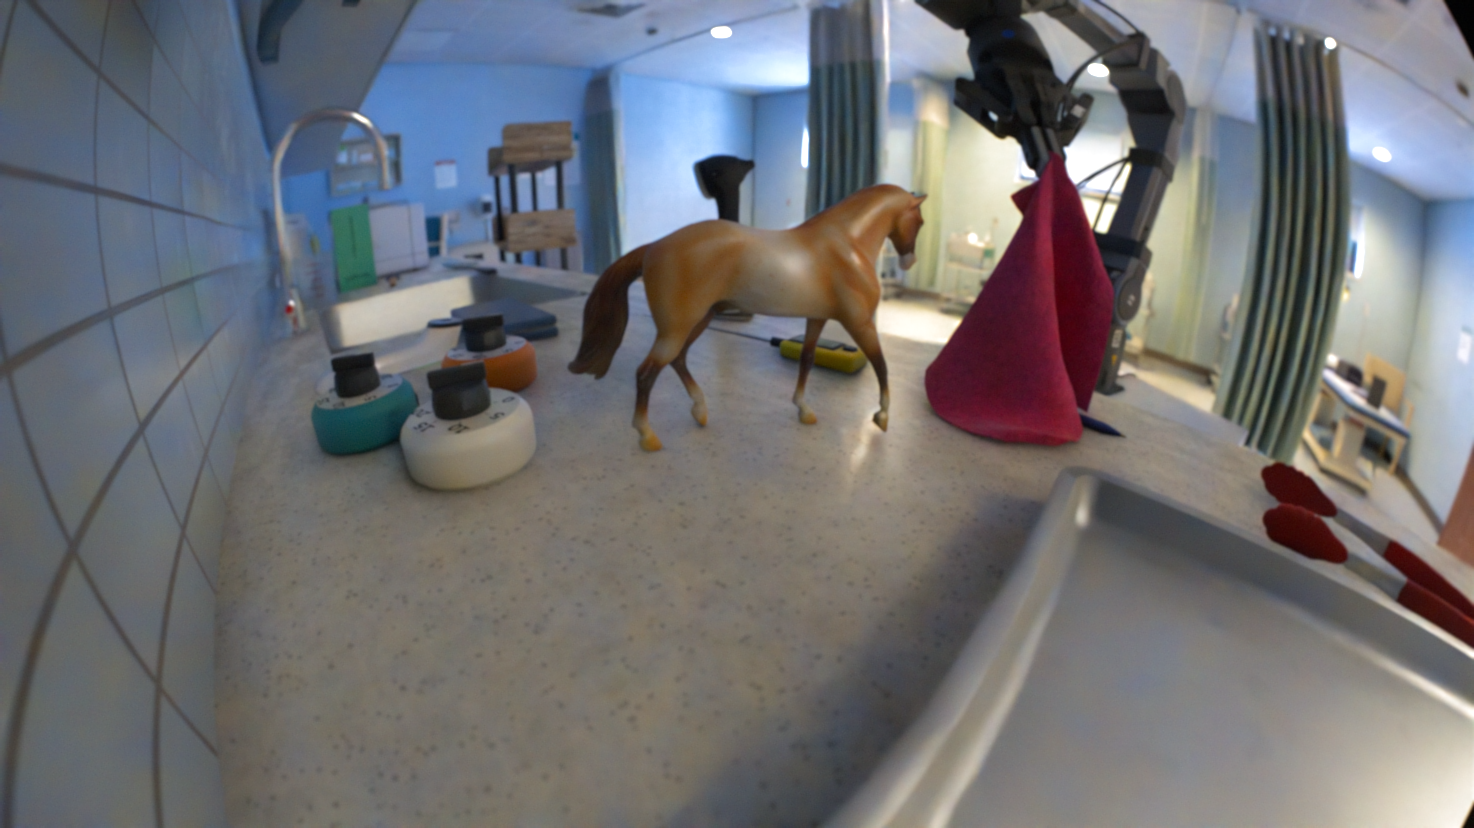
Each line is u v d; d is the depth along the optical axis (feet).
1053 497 0.650
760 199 23.780
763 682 0.498
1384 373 5.597
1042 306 0.940
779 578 0.648
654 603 0.607
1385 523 0.493
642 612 0.593
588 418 1.109
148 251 0.475
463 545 0.696
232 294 1.277
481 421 0.839
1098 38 1.122
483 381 0.880
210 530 0.596
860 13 8.468
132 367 0.396
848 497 0.820
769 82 18.918
